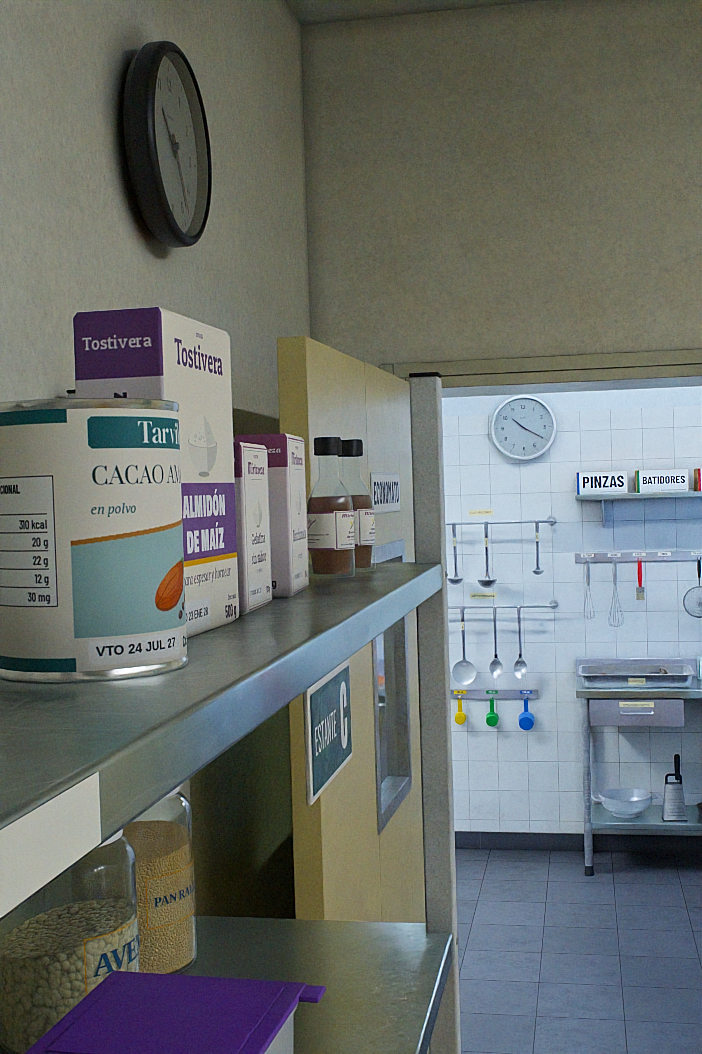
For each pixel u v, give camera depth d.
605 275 2.532
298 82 2.597
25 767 0.366
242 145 2.144
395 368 2.610
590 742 6.271
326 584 1.038
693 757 6.180
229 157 2.061
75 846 0.351
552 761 6.310
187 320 0.686
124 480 0.537
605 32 2.515
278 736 2.287
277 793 2.269
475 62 2.565
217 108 1.999
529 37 2.544
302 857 1.632
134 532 0.540
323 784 0.690
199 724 0.468
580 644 6.264
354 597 0.905
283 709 2.330
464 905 5.538
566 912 5.407
